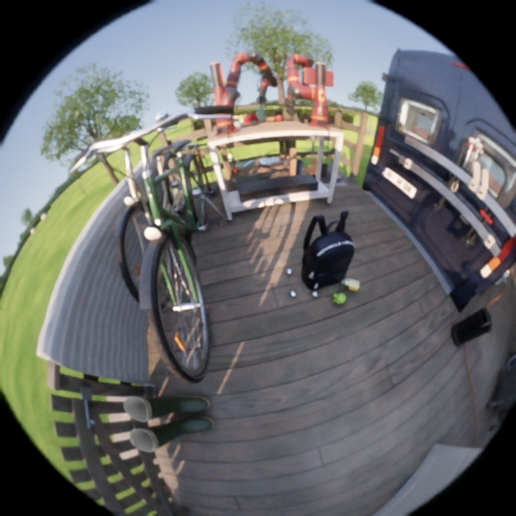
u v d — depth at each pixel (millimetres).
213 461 483
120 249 583
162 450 486
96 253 567
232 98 765
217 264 1280
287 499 285
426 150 693
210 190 1963
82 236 510
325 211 1566
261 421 647
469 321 530
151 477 249
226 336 953
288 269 1150
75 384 261
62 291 343
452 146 474
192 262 916
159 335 374
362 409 605
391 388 634
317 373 782
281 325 969
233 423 644
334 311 983
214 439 579
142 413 447
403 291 987
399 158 1020
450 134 427
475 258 587
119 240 584
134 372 600
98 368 389
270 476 419
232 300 1093
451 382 476
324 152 2104
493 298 643
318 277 960
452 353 601
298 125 1074
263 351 886
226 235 1464
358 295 1024
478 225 459
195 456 494
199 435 588
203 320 962
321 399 689
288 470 438
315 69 630
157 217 496
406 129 1074
